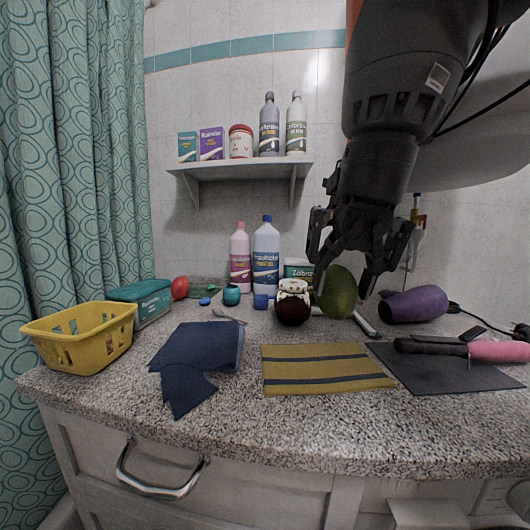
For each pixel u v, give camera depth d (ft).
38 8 0.828
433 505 0.647
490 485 0.618
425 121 0.372
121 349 0.953
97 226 1.342
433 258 2.088
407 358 0.950
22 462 0.881
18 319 0.844
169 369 0.842
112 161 1.551
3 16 0.777
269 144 1.821
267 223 1.980
